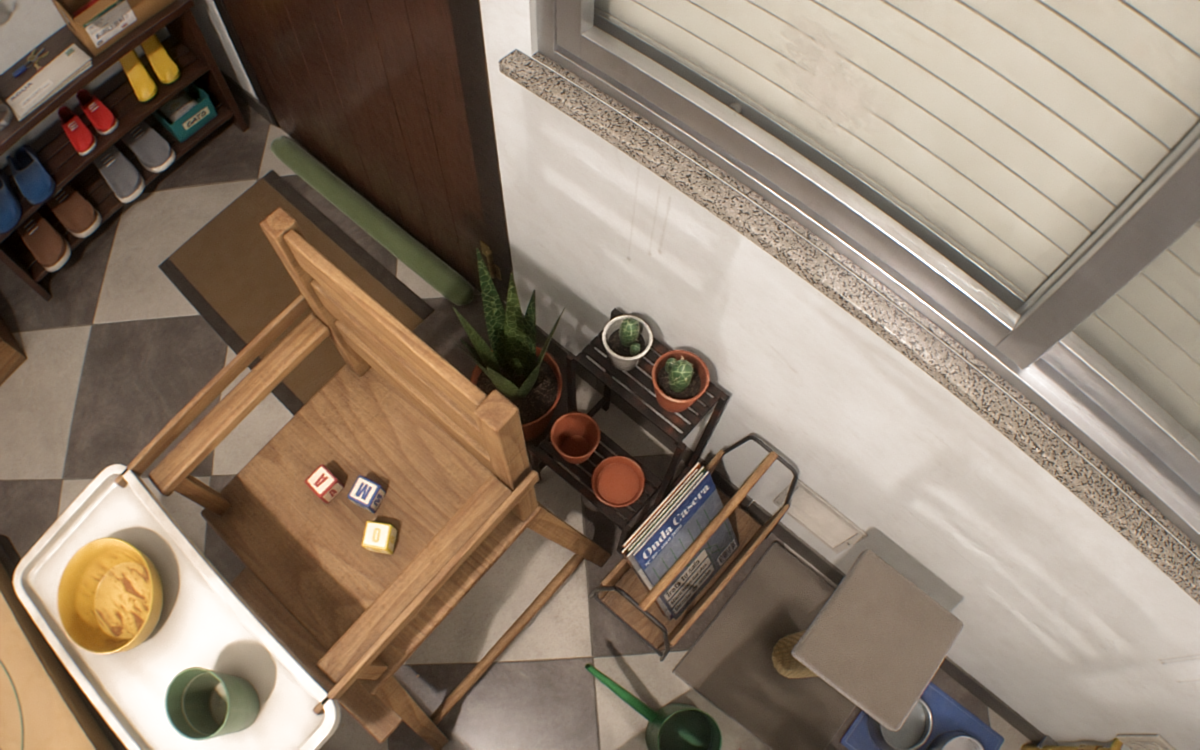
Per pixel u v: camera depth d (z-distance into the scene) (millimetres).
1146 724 1043
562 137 1038
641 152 879
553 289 1480
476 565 954
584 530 1602
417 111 1298
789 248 834
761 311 1021
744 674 1473
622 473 1412
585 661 1493
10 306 1740
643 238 1096
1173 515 713
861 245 816
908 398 923
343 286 703
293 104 1759
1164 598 802
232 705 632
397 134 1441
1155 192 498
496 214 1390
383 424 1022
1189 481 706
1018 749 1439
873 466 1111
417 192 1607
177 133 1827
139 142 1785
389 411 1030
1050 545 914
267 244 1841
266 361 872
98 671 703
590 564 1573
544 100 996
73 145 1583
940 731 1449
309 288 819
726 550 1499
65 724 675
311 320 897
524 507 926
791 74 700
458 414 761
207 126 1890
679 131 870
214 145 1974
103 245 1828
